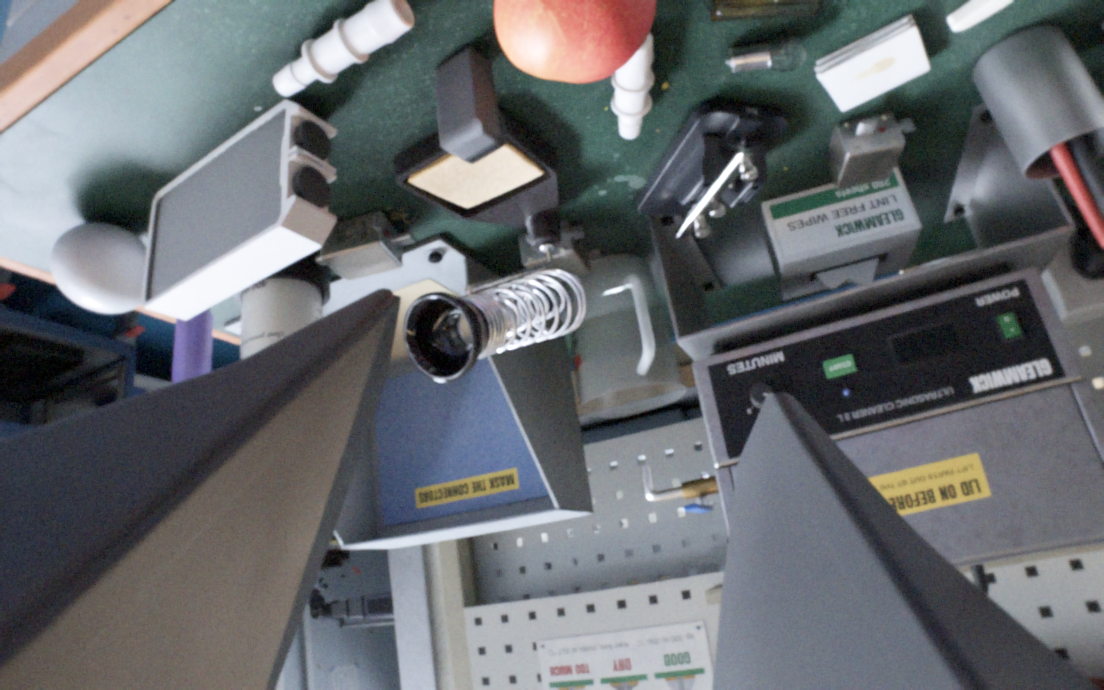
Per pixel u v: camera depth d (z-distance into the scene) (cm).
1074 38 39.3
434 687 83.2
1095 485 37.8
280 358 5.4
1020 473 39.8
